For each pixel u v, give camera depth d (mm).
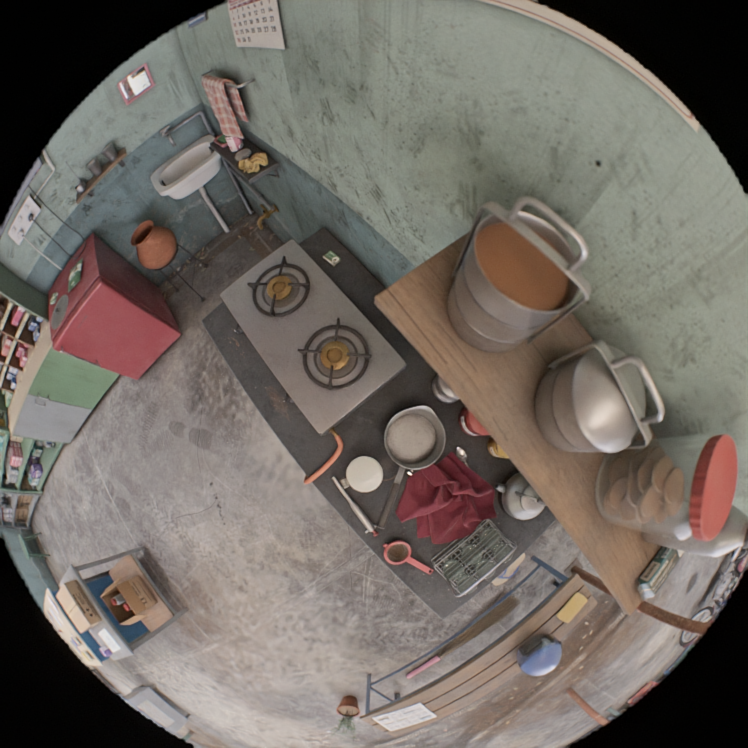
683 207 147
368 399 882
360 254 962
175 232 1631
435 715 920
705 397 236
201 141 1166
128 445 1642
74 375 1288
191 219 1651
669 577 1409
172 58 522
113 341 1289
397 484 771
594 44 65
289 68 406
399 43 229
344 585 1508
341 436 892
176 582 1463
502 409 367
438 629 1444
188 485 1605
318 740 1148
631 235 230
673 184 141
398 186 528
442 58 221
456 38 178
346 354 811
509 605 1450
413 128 371
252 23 263
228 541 1545
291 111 563
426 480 863
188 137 1118
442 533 812
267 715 1213
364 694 1319
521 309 254
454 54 205
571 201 271
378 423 900
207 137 1172
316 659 1386
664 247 200
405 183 504
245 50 400
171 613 1260
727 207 88
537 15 71
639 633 1300
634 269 255
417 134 377
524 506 747
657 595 1381
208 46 427
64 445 1615
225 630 1406
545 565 1361
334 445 886
